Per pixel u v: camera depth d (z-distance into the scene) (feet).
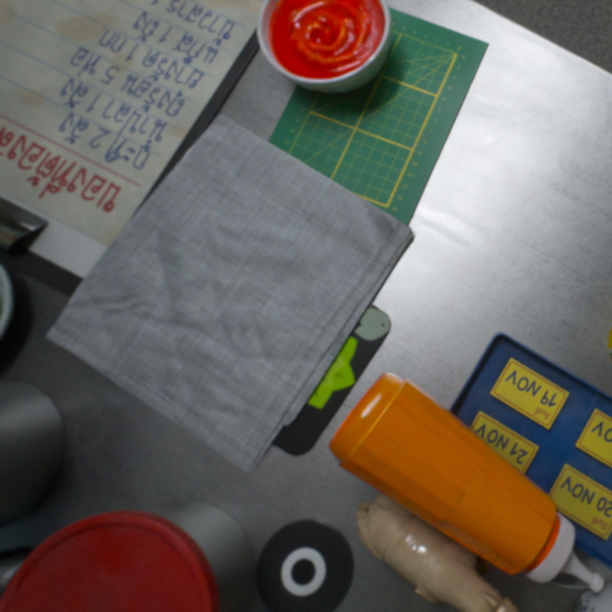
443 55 1.561
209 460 1.367
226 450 1.363
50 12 1.577
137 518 1.111
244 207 1.466
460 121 1.534
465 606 1.175
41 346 1.418
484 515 1.117
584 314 1.434
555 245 1.469
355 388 1.399
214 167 1.491
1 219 1.431
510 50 1.575
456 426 1.171
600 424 1.368
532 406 1.375
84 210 1.468
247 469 1.355
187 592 1.091
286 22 1.460
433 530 1.236
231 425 1.371
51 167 1.491
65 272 1.443
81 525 1.108
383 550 1.205
